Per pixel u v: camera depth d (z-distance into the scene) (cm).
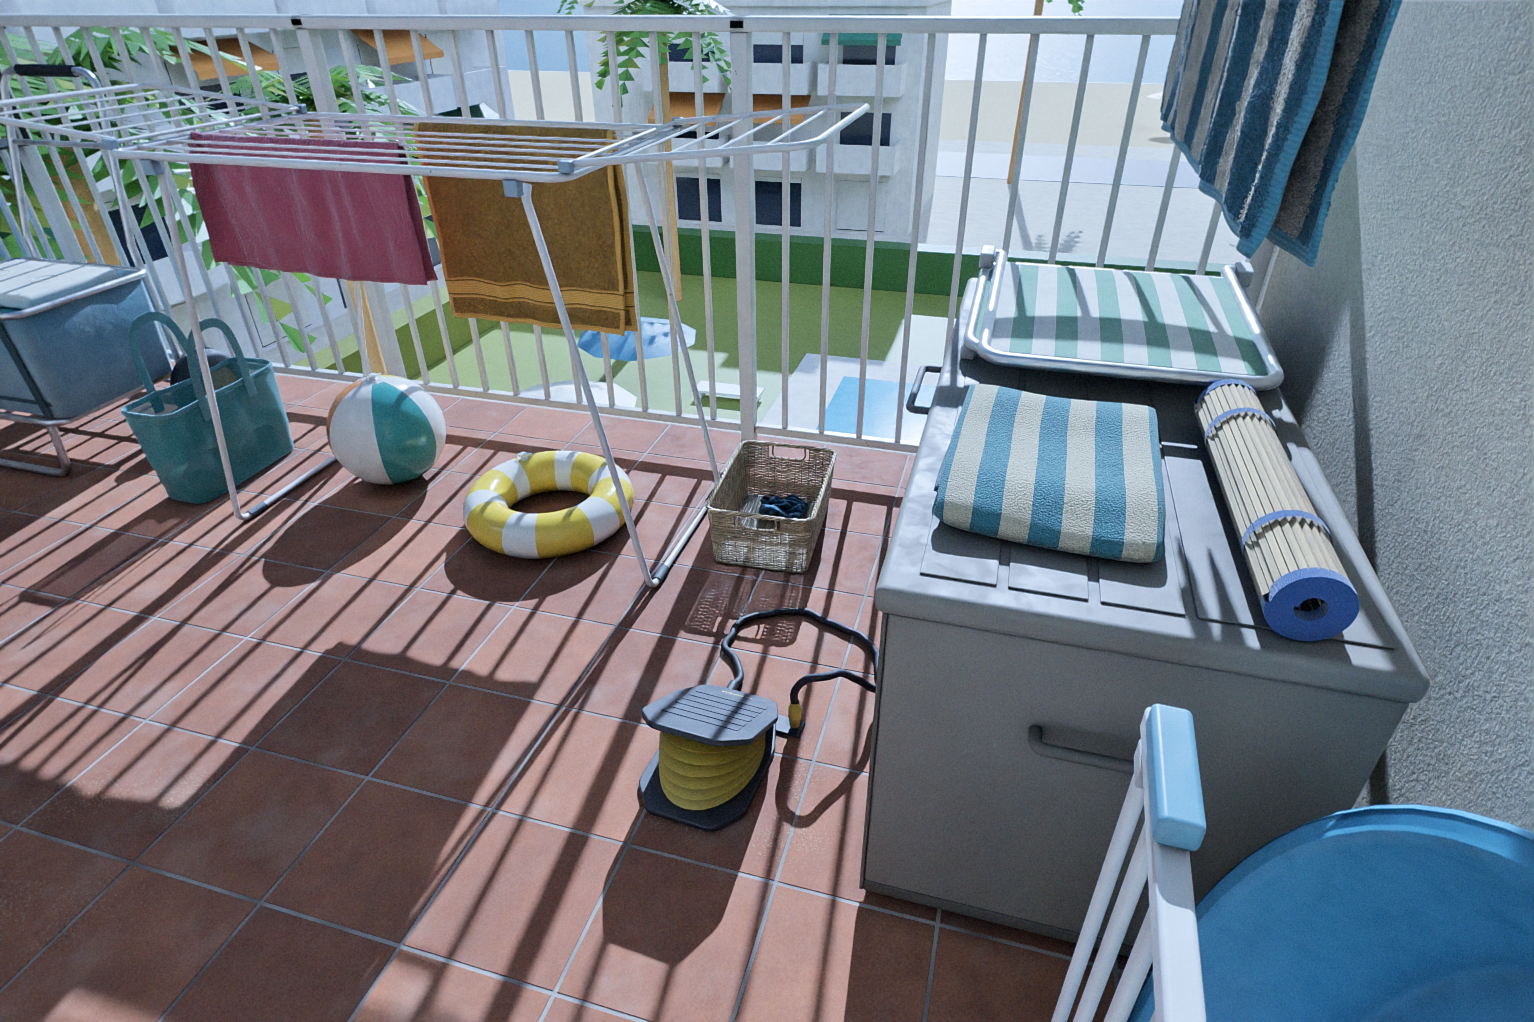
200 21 223.5
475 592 195.4
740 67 193.2
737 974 120.4
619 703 165.3
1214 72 97.0
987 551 102.5
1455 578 96.5
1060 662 96.5
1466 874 63.7
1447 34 118.5
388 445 219.3
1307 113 62.5
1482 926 68.9
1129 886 57.9
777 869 134.5
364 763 153.2
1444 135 114.9
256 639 182.3
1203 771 98.9
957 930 125.8
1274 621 88.0
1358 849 71.9
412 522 220.6
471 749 155.8
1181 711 55.4
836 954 122.7
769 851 137.2
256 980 120.3
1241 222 70.2
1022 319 146.8
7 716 163.8
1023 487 105.2
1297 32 64.9
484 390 263.7
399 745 156.8
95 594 196.0
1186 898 47.0
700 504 226.8
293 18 215.9
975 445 114.1
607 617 187.4
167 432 215.1
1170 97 122.8
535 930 126.2
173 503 229.6
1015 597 95.4
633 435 261.0
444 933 125.9
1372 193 136.0
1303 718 91.4
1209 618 91.7
